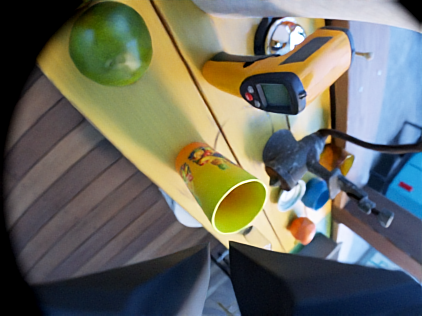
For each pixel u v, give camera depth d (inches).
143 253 65.31
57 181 39.94
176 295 2.16
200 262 3.21
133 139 9.98
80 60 5.49
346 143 19.70
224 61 9.11
